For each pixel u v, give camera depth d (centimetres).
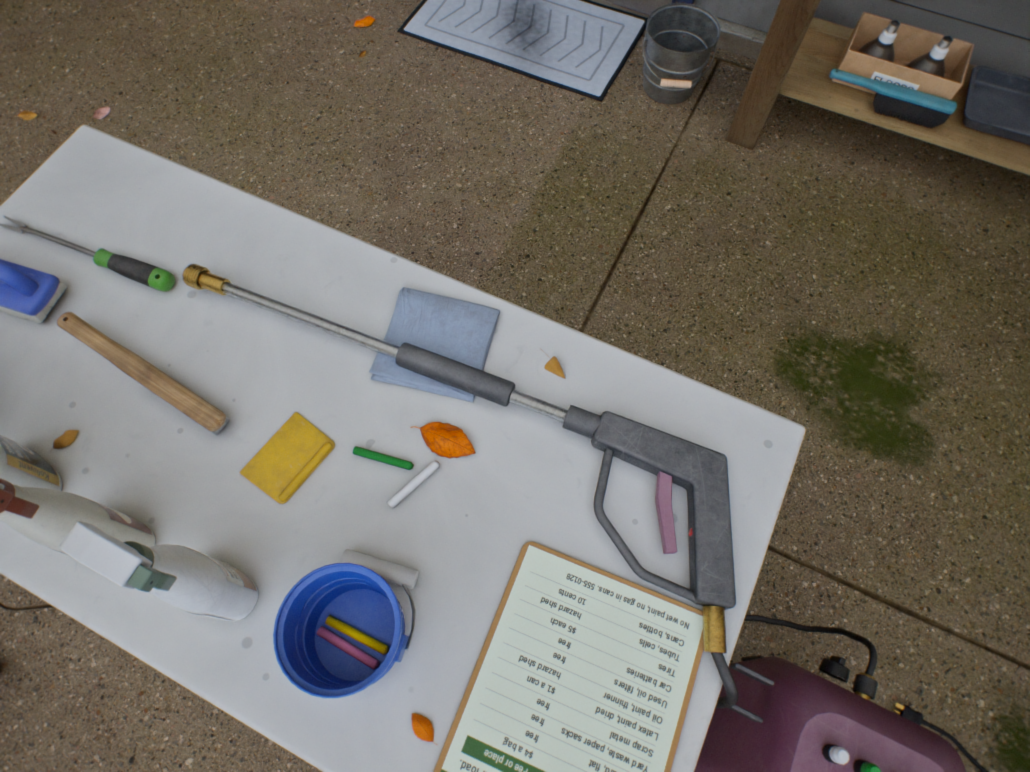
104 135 105.7
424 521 79.1
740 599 74.9
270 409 85.4
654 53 193.2
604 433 79.6
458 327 88.9
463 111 207.1
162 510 80.0
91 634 144.0
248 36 222.8
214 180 101.5
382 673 63.2
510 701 70.4
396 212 190.9
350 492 80.7
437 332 89.0
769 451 82.2
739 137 197.2
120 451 83.3
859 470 157.2
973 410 163.2
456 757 68.3
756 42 218.5
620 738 68.8
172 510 80.0
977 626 142.4
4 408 85.9
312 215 190.9
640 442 79.2
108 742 135.2
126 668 141.0
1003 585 145.9
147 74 215.8
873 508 153.4
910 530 151.2
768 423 83.7
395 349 85.3
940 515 152.5
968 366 168.2
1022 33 182.3
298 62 217.2
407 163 198.6
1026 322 173.4
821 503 154.0
